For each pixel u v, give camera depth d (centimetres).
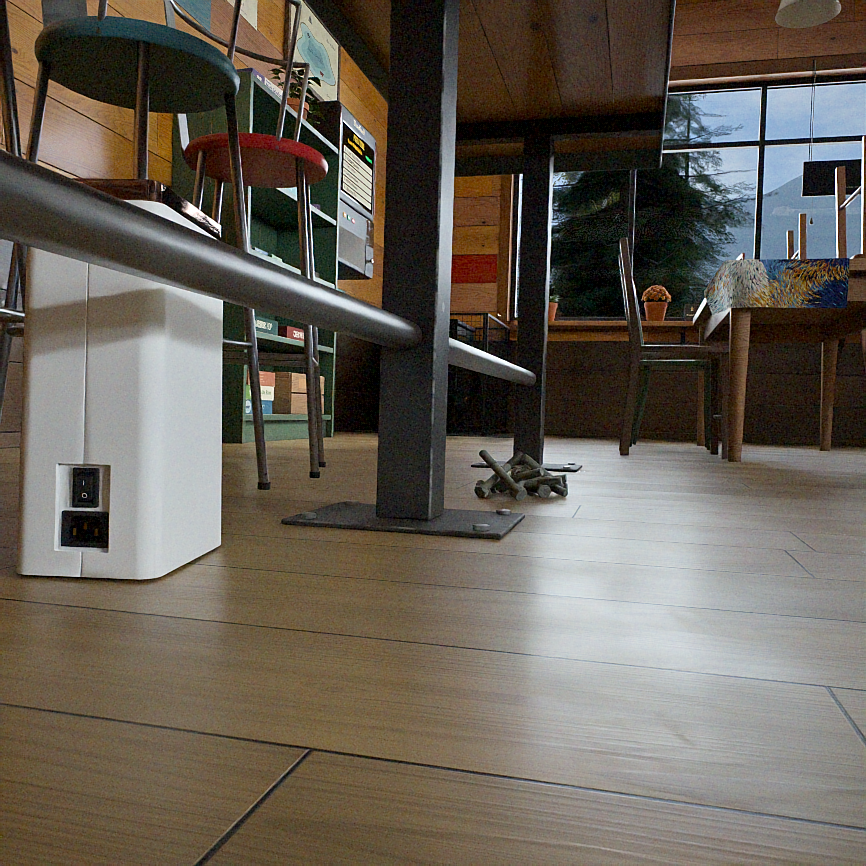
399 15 108.6
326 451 286.5
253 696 43.6
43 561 70.3
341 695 44.2
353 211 451.7
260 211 388.4
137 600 63.8
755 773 36.0
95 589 67.1
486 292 611.4
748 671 50.6
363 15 172.4
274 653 51.3
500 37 180.6
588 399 594.0
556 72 198.1
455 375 544.0
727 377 321.1
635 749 38.2
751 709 44.0
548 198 227.9
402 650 52.8
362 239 467.8
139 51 125.0
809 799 33.7
